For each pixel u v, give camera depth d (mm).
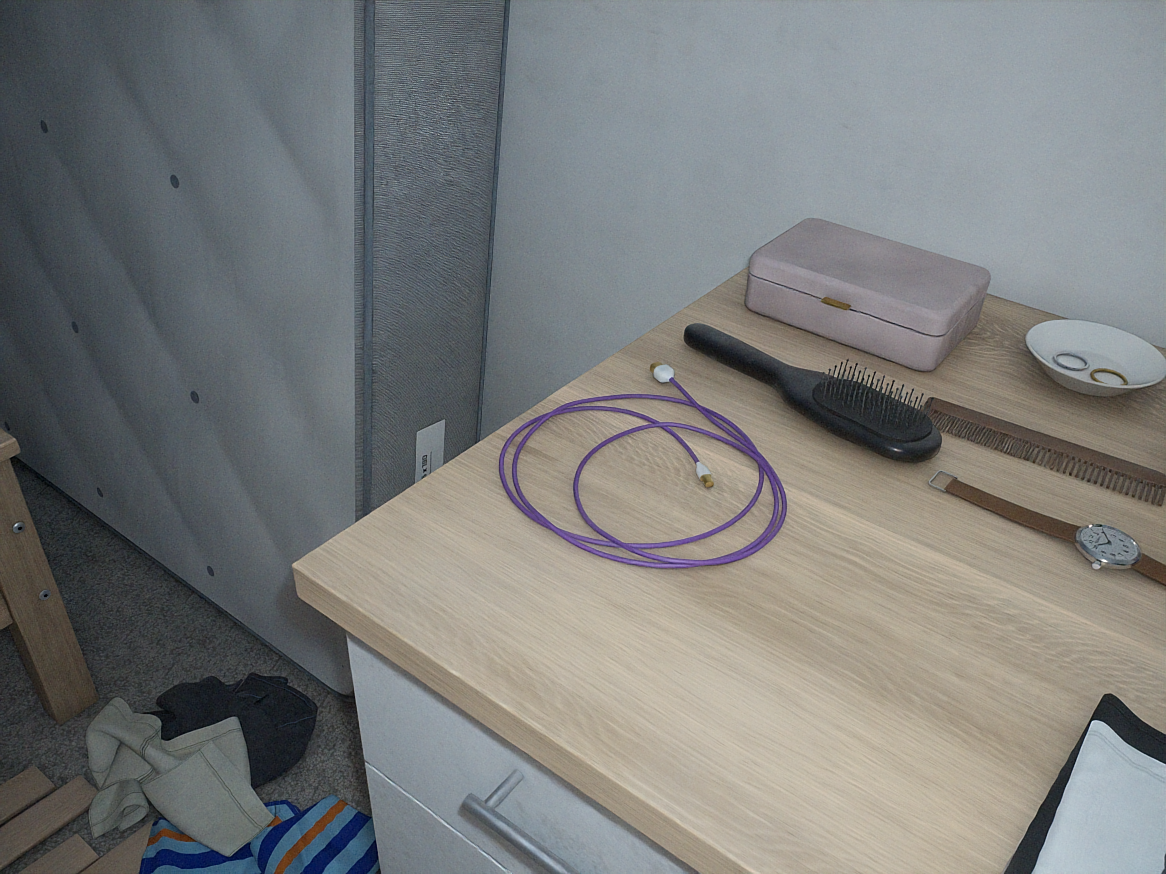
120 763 1297
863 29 920
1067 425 759
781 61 983
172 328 1323
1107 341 838
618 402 760
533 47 1160
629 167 1152
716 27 1009
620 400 762
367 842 1261
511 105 1219
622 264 1224
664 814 471
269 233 1125
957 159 921
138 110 1207
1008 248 929
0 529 1205
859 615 583
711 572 608
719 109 1048
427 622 564
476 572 599
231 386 1288
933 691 538
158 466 1489
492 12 1056
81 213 1370
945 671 550
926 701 532
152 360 1386
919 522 656
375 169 1013
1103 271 887
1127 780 480
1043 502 679
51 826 1253
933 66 897
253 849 1227
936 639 570
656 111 1096
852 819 471
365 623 573
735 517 647
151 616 1570
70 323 1510
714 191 1097
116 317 1404
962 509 669
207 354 1297
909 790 486
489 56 1077
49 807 1276
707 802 476
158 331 1356
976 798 484
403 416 1190
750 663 549
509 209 1300
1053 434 748
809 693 533
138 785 1286
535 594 586
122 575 1642
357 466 1187
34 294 1533
